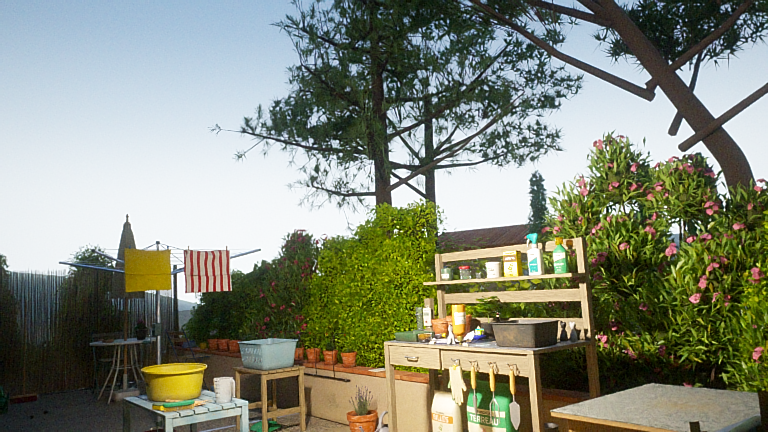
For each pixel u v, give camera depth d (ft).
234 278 30.450
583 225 13.790
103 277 29.048
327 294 21.593
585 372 13.284
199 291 17.750
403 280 18.448
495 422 10.515
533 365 9.967
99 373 28.380
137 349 29.551
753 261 11.148
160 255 17.166
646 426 7.444
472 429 11.939
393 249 19.770
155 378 12.389
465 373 15.945
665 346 11.866
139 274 16.716
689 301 11.517
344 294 21.657
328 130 31.026
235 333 28.246
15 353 26.448
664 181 12.837
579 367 13.625
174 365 13.789
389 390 12.974
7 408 22.980
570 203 14.506
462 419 12.653
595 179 14.017
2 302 26.408
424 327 17.866
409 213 19.639
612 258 12.853
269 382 21.587
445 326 13.485
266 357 16.951
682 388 9.648
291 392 20.300
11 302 28.055
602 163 13.844
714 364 11.882
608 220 13.495
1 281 26.524
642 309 12.277
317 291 22.104
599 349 13.129
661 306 12.309
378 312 19.801
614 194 13.939
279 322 24.686
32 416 21.388
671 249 12.091
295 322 22.928
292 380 20.273
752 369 10.671
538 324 10.299
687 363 11.491
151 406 11.944
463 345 11.317
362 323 19.983
